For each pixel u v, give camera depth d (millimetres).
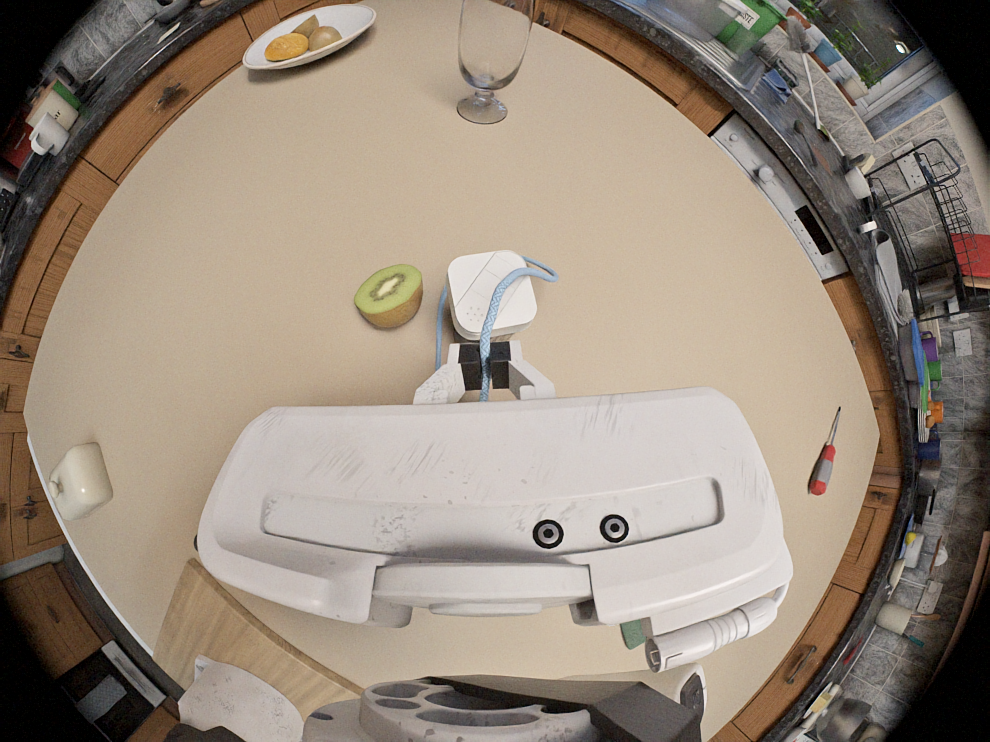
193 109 238
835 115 328
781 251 350
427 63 294
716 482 72
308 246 251
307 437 94
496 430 93
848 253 324
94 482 153
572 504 76
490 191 281
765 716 281
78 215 224
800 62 293
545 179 291
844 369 362
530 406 100
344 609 51
